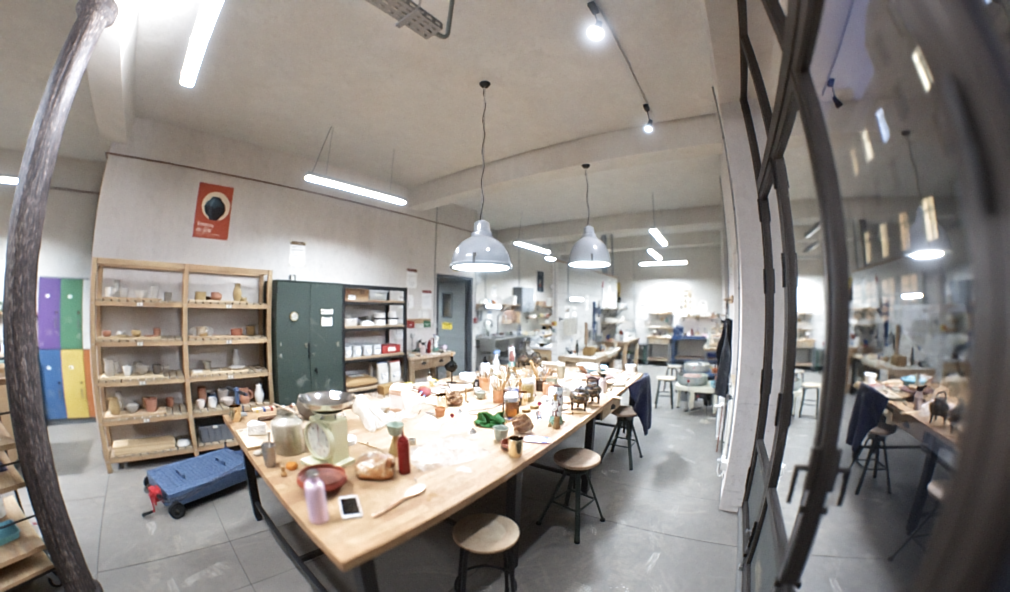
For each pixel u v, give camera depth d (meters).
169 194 2.458
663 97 2.476
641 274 9.322
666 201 5.320
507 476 1.426
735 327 2.875
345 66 2.152
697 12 1.473
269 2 1.375
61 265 2.283
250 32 1.577
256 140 3.098
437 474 1.389
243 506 1.880
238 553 1.394
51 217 2.122
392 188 4.861
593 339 6.724
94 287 1.704
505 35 1.927
